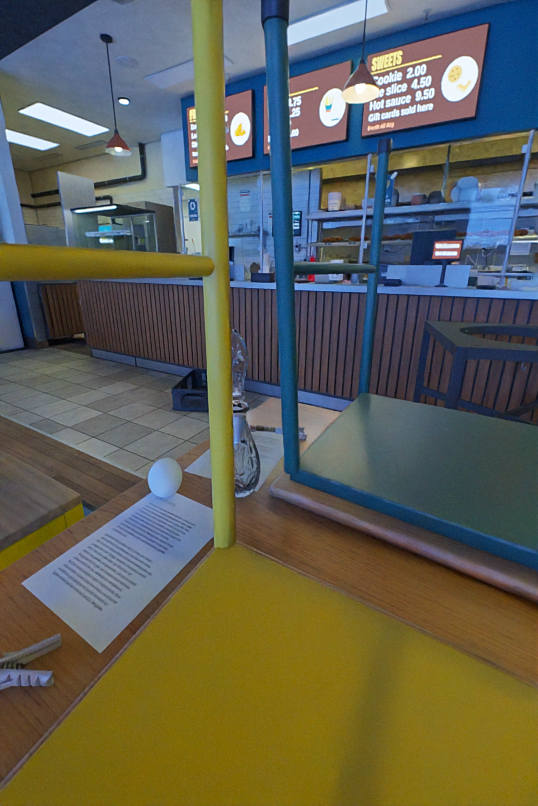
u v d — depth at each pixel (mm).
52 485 578
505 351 1313
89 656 268
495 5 2948
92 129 5795
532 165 4891
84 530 394
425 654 235
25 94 4637
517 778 178
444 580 336
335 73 3649
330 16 3131
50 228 4790
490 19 2990
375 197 645
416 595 320
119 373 3792
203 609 263
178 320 3481
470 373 2254
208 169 243
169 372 3822
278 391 3128
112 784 175
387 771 181
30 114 5223
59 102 4875
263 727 197
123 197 7133
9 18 3154
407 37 3321
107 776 177
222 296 266
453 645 262
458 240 2247
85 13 3125
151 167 6557
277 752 187
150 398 3078
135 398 3074
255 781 176
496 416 1697
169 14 3147
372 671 225
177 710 204
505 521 360
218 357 276
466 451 497
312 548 371
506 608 310
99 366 4049
